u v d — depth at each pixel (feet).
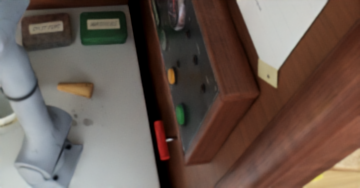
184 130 1.780
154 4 2.243
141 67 3.506
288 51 1.117
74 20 3.250
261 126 1.317
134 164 2.569
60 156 2.298
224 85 1.298
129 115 2.779
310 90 0.969
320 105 0.933
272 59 1.208
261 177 1.250
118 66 3.021
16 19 1.384
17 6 1.380
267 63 1.240
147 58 3.210
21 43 3.051
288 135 1.079
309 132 0.982
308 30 1.030
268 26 1.222
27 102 1.771
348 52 0.829
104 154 2.587
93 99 2.825
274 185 1.221
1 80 1.621
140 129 2.724
